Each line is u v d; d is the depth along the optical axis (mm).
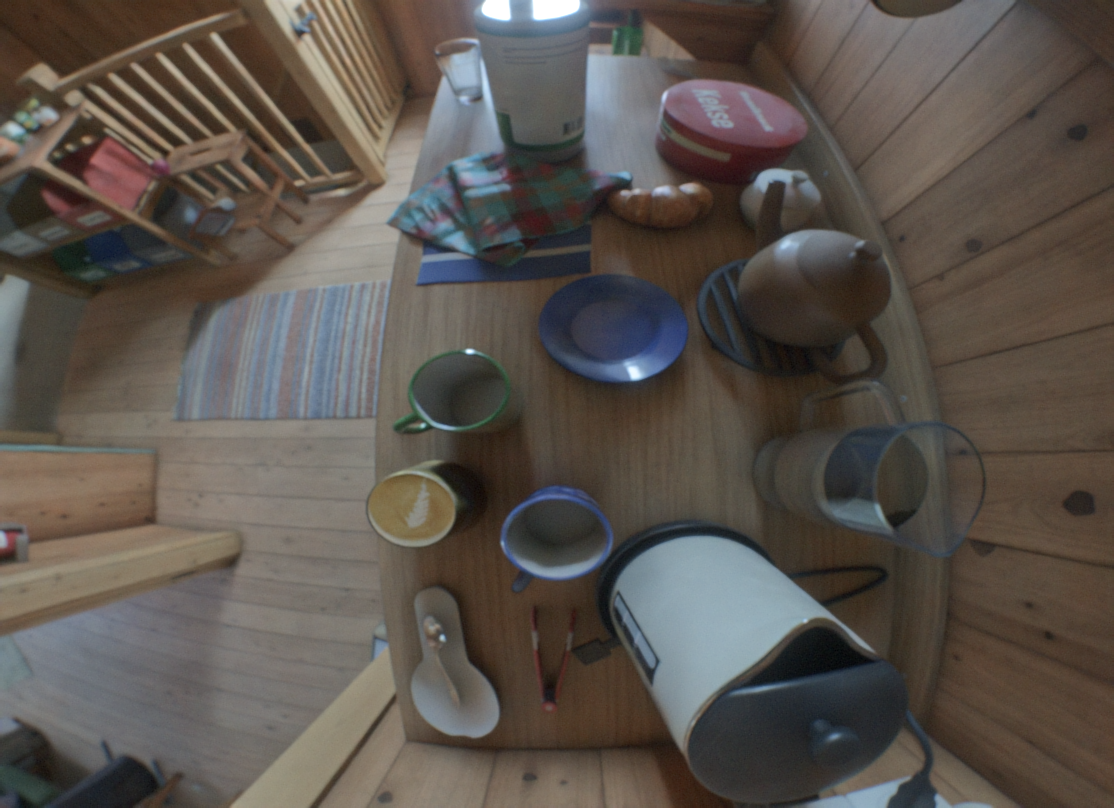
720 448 359
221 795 897
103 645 1041
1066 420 187
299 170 1278
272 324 1333
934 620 267
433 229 401
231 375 1292
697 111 355
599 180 382
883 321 359
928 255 297
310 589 1142
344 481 1222
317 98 934
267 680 1057
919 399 318
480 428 276
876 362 256
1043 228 182
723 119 353
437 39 1246
